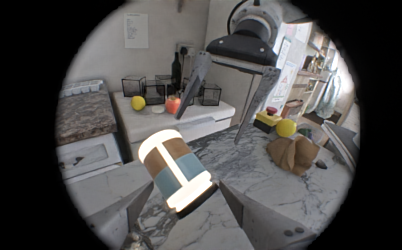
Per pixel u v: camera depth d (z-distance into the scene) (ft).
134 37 2.457
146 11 2.313
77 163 1.200
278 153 1.140
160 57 2.995
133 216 0.292
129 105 2.073
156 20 2.523
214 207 0.731
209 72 3.414
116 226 0.214
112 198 0.675
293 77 3.265
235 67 0.724
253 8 0.595
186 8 2.723
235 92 2.919
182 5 2.637
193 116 2.040
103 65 2.372
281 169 1.050
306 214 0.731
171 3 2.487
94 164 1.400
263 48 0.590
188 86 0.649
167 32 2.789
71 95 1.715
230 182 0.889
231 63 0.682
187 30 3.023
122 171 0.837
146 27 2.487
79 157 1.245
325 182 0.968
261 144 1.314
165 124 1.768
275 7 0.613
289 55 2.607
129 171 0.847
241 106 2.886
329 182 0.970
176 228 0.611
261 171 1.008
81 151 1.252
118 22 2.128
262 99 0.554
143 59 2.794
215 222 0.661
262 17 0.619
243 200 0.324
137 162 0.921
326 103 11.418
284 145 1.176
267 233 0.202
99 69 2.361
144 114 1.889
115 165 1.585
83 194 0.646
